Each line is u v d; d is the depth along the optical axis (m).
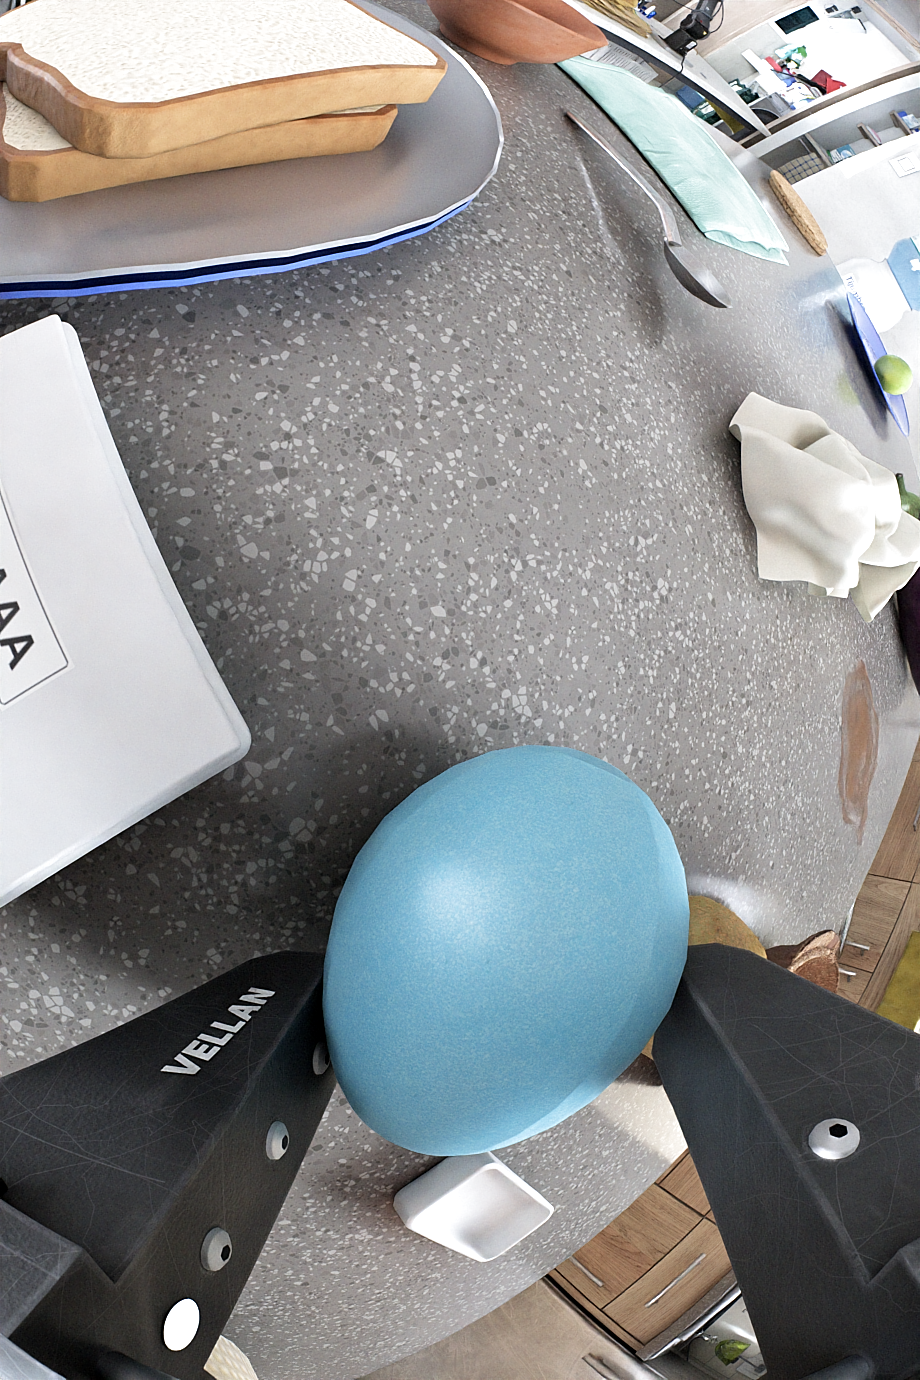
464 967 0.056
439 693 0.110
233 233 0.068
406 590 0.106
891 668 0.283
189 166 0.066
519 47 0.103
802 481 0.147
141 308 0.077
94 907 0.076
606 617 0.134
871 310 0.940
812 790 0.205
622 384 0.140
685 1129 0.057
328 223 0.076
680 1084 0.064
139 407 0.079
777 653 0.183
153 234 0.061
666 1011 0.063
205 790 0.087
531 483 0.122
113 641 0.054
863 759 0.247
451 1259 0.113
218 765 0.064
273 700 0.093
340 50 0.056
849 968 0.984
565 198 0.134
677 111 0.186
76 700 0.052
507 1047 0.053
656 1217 0.661
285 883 0.094
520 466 0.120
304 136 0.072
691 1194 0.678
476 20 0.089
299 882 0.095
